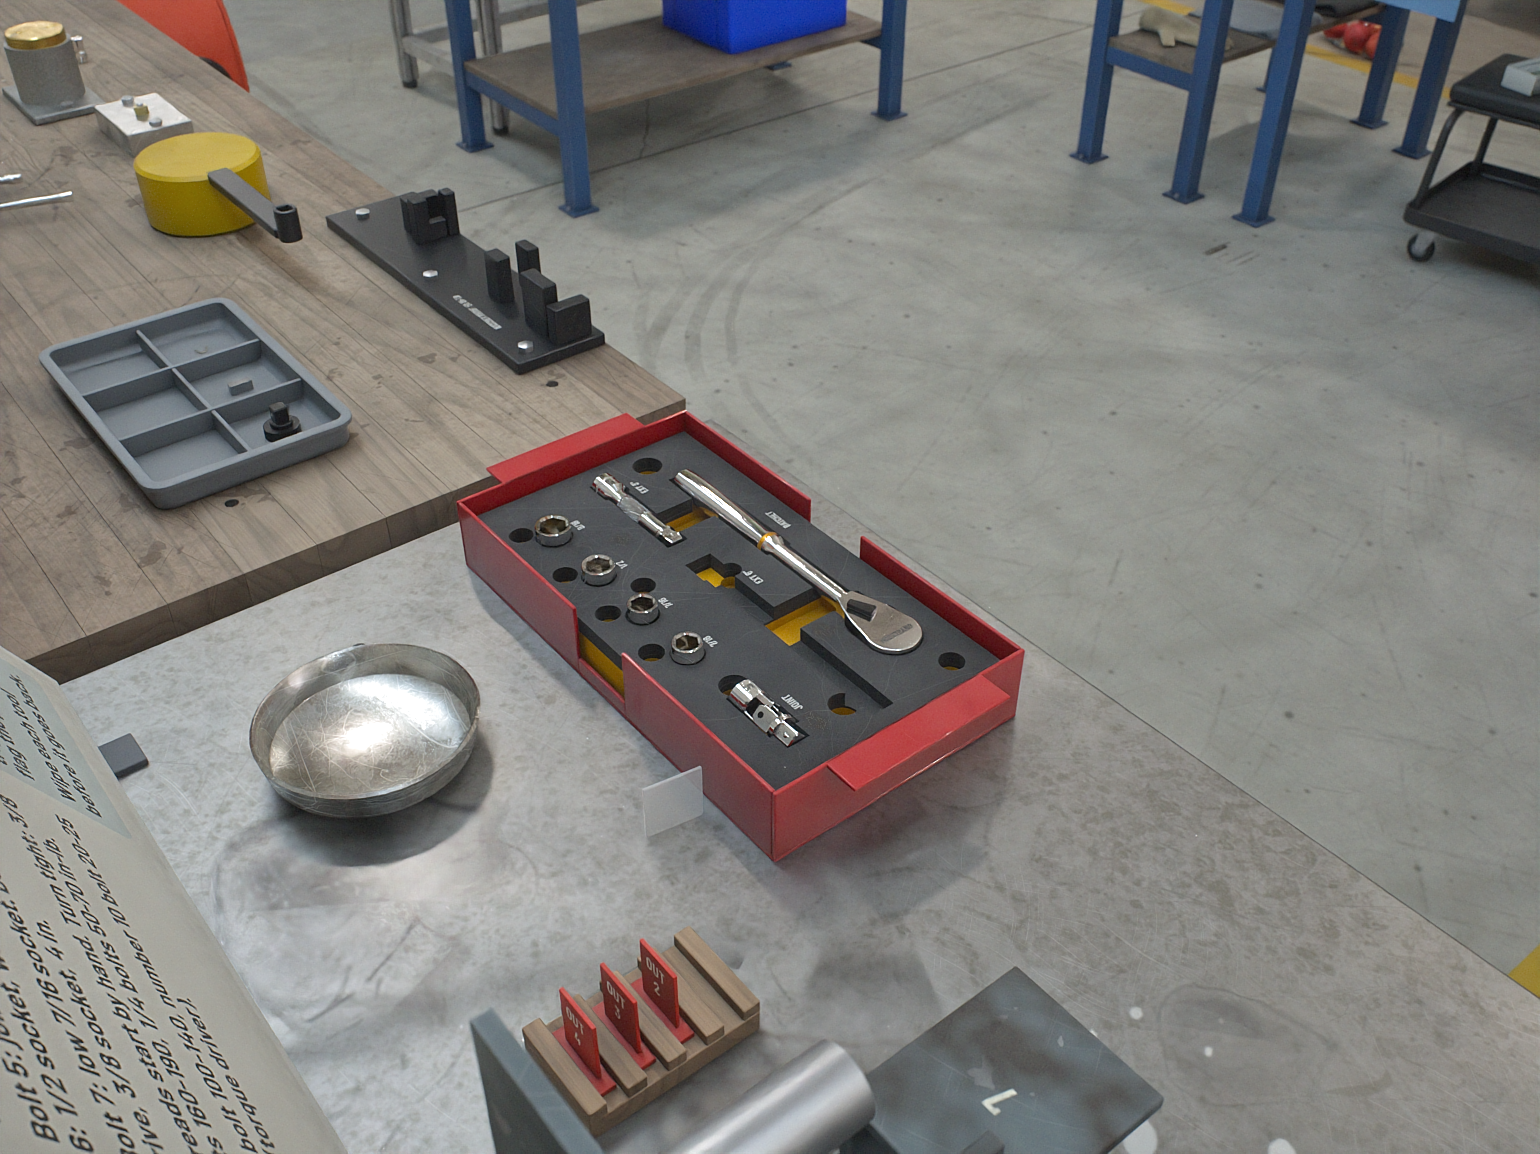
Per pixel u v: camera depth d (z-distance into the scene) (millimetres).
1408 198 3467
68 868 572
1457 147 3713
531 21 4447
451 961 648
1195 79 3294
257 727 730
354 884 681
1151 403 2739
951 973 644
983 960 650
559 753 749
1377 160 3645
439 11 4517
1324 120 3851
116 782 714
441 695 773
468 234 3288
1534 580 2326
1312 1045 616
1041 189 3497
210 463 947
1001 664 736
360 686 779
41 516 907
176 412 995
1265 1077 604
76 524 901
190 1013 551
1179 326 2972
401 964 646
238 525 901
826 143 3711
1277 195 3477
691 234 3294
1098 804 723
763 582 804
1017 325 2972
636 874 687
